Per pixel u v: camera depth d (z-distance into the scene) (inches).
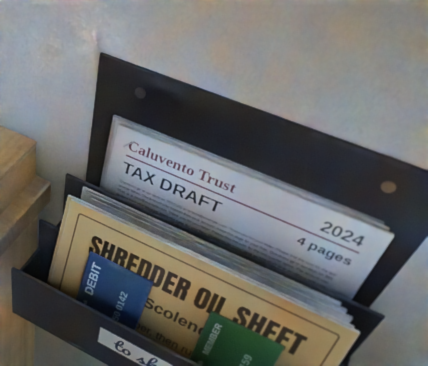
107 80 16.95
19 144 19.10
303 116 14.54
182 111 16.25
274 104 14.75
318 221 15.66
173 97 16.10
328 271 16.24
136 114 17.19
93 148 19.07
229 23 14.01
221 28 14.20
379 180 14.43
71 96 18.27
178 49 15.20
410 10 11.81
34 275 19.38
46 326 18.60
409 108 13.05
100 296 17.46
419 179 13.87
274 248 16.75
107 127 18.14
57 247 17.76
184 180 17.15
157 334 17.11
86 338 17.71
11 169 18.44
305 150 14.99
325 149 14.67
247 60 14.37
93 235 16.80
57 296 17.01
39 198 20.05
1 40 18.32
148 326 17.16
